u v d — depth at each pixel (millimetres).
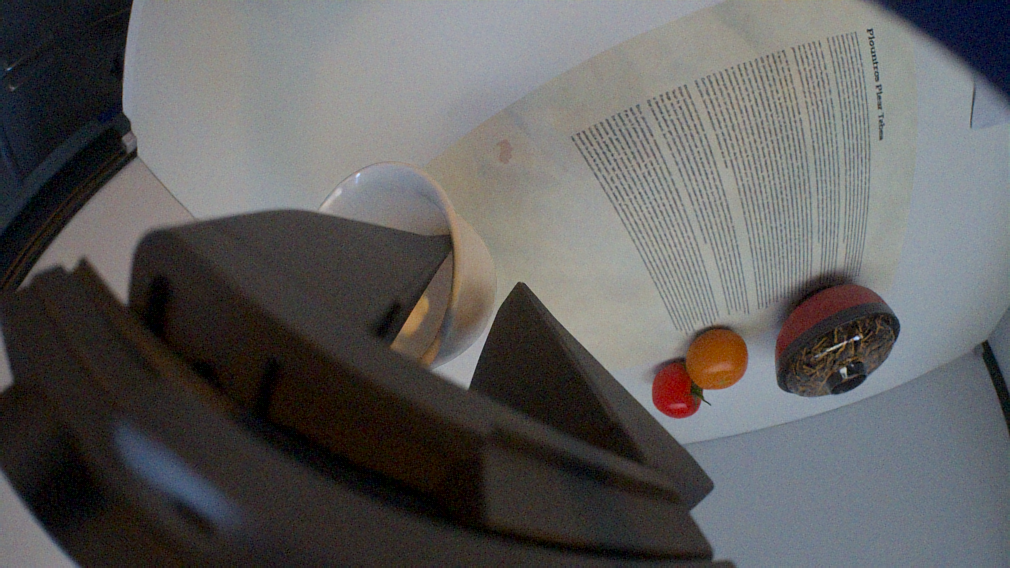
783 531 335
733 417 441
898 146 105
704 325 283
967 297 146
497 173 204
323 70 153
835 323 166
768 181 165
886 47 67
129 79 120
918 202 122
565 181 200
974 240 104
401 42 141
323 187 229
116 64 319
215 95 158
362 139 193
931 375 262
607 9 116
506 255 259
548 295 287
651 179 187
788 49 101
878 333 146
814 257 196
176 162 212
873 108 99
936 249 137
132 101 140
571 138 177
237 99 164
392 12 126
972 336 178
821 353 176
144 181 213
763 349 296
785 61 107
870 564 186
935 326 198
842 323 161
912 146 98
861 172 132
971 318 160
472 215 234
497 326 98
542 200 215
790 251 199
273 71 150
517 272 272
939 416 217
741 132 148
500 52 143
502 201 220
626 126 164
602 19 121
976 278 124
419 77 158
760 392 369
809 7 77
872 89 91
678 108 149
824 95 110
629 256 238
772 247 201
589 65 141
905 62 64
